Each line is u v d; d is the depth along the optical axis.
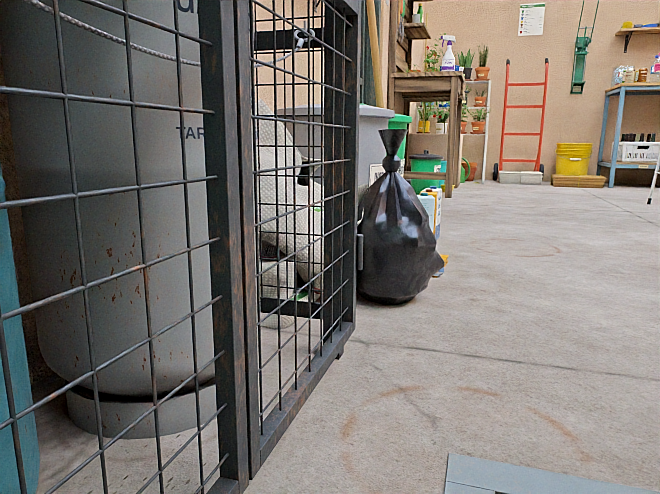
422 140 4.031
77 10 0.489
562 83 4.557
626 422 0.662
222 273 0.404
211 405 0.656
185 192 0.348
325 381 0.769
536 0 4.485
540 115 4.665
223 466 0.444
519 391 0.743
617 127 4.004
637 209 2.793
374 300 1.123
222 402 0.430
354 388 0.748
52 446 0.601
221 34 0.363
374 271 1.064
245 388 0.442
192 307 0.366
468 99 4.824
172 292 0.569
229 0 0.369
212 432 0.633
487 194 3.529
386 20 3.097
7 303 0.348
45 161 0.531
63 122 0.514
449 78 3.142
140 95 0.515
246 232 0.423
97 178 0.524
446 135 3.967
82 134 0.514
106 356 0.567
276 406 0.565
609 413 0.684
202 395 0.643
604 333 0.971
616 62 4.399
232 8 0.374
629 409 0.695
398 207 1.069
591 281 1.335
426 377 0.784
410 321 1.028
